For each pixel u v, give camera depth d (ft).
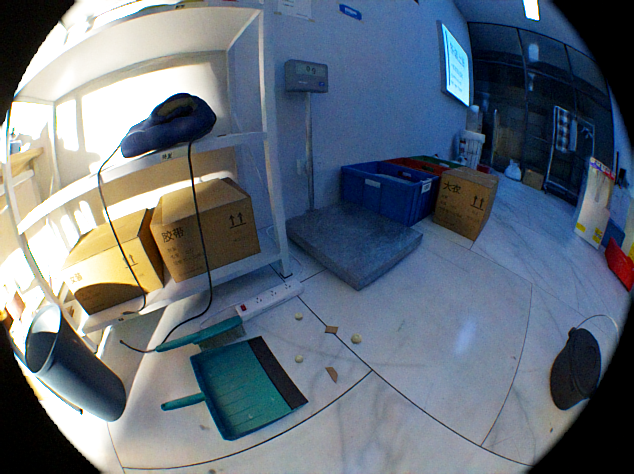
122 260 1.343
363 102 3.883
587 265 1.453
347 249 2.526
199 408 0.996
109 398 0.578
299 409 1.110
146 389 0.978
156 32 0.894
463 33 5.934
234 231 1.998
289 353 1.572
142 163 1.113
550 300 1.394
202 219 1.745
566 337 0.775
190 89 2.005
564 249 2.202
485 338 1.383
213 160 2.643
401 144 5.298
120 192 1.904
